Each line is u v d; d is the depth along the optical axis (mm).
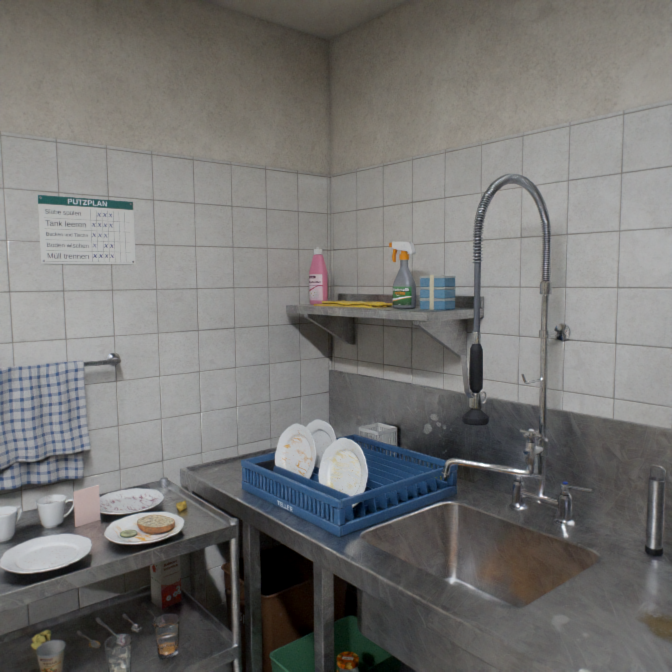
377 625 1564
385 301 2319
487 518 1780
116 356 2015
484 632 1162
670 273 1534
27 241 1832
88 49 1911
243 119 2279
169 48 2078
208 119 2188
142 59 2022
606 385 1683
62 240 1889
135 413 2079
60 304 1902
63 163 1880
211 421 2268
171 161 2102
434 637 1409
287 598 2081
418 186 2172
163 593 1942
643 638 1155
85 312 1951
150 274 2081
